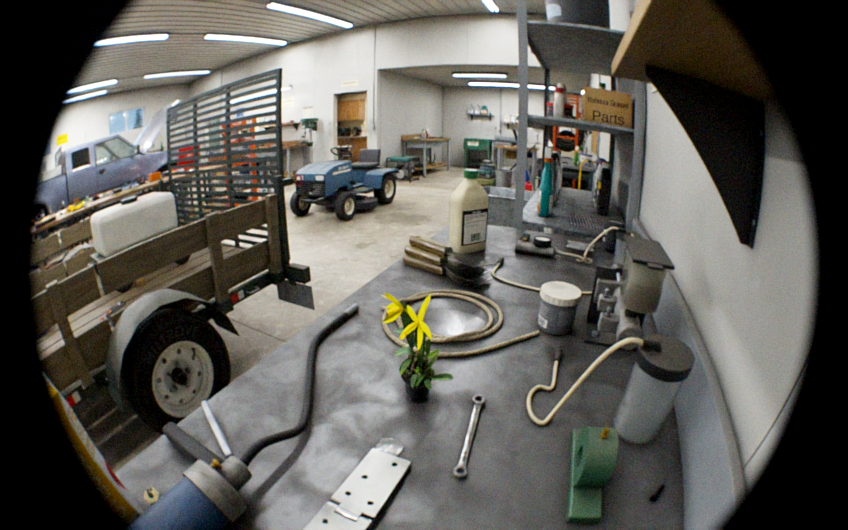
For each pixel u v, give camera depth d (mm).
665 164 754
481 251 1040
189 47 5492
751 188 276
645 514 262
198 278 1515
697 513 211
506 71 6727
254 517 276
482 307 722
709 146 290
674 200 670
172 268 1948
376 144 7495
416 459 381
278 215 1973
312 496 318
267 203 1849
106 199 2966
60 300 756
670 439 359
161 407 1143
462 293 782
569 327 623
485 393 492
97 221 1443
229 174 2179
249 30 5594
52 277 1504
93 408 1241
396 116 8036
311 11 5131
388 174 5657
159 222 1860
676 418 390
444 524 295
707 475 232
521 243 1019
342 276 3145
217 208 2339
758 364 233
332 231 4406
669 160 713
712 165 296
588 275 884
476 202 972
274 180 1904
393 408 463
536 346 598
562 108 1265
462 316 698
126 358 1036
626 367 523
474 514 305
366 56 6859
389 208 5529
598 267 616
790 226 197
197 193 2403
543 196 1324
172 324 1200
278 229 1956
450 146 10817
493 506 314
